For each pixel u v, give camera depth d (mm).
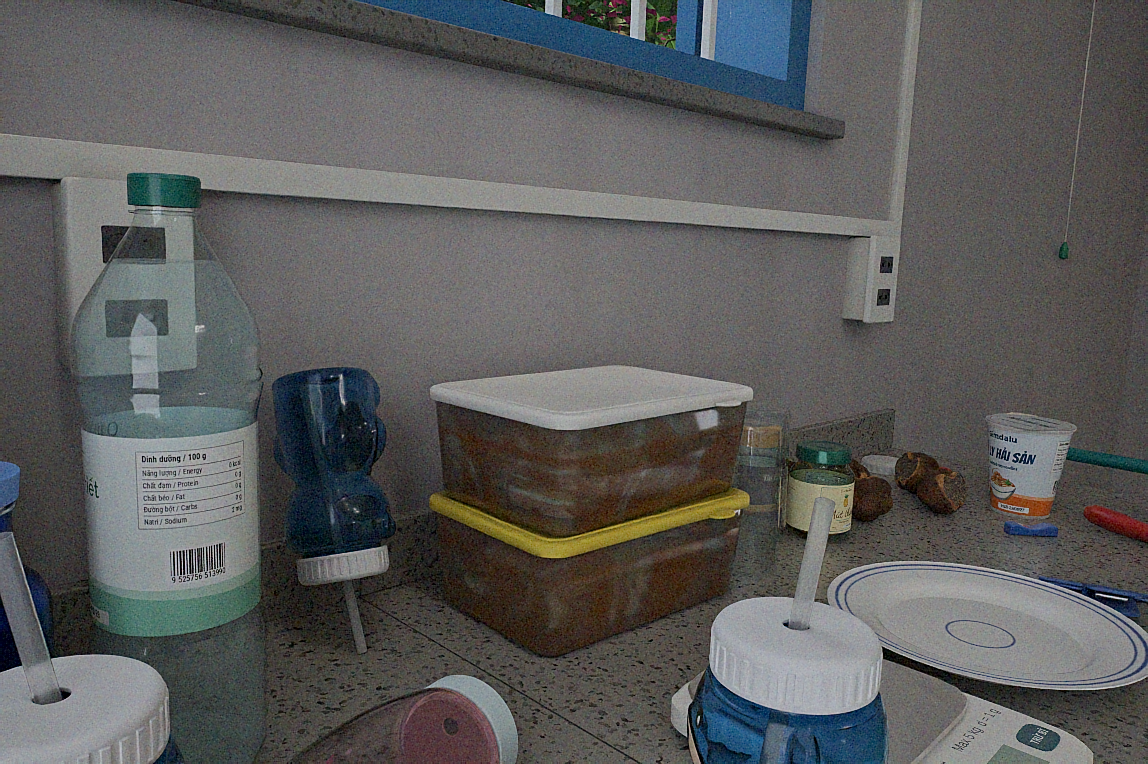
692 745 336
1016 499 1008
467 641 647
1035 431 979
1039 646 657
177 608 434
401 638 648
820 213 1162
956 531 954
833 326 1226
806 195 1133
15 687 271
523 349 832
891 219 1281
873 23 1189
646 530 652
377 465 736
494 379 725
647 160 915
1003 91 1516
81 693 269
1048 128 1685
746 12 1135
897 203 1277
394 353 733
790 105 1115
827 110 1139
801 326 1168
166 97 582
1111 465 1602
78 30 542
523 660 621
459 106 744
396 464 749
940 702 524
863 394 1314
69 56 540
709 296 1020
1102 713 578
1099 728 559
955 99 1392
